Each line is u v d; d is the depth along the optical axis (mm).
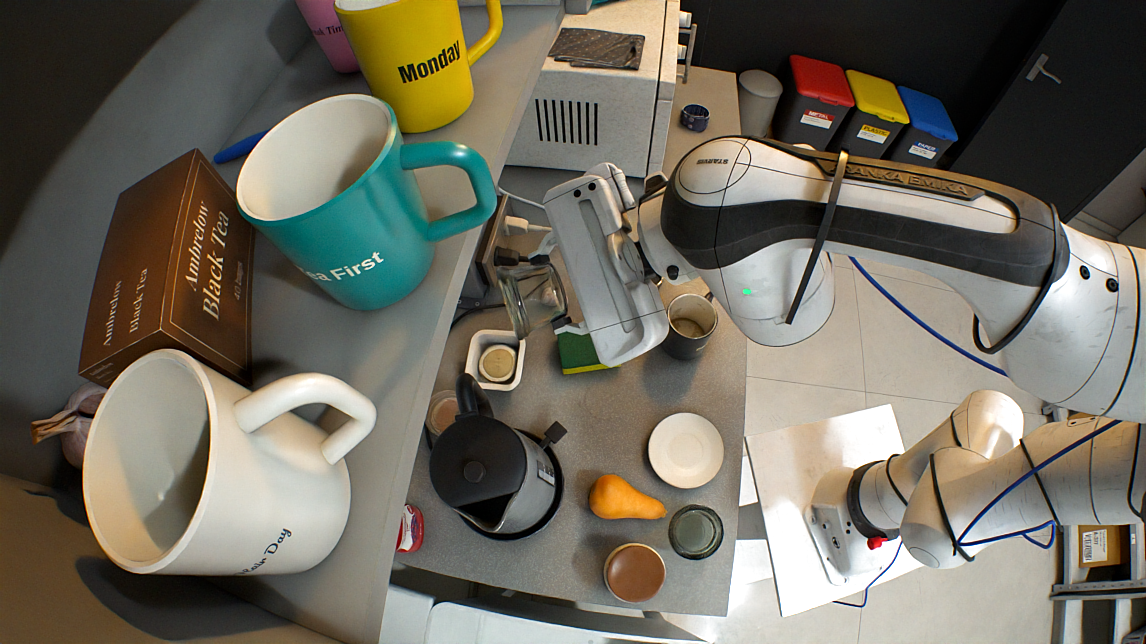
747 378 1741
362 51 227
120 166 211
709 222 265
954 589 1368
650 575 597
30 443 159
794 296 308
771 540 744
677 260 412
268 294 245
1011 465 354
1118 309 149
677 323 826
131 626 93
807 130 2000
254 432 135
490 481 508
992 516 362
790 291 303
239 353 215
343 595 180
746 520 1191
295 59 356
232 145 287
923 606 1355
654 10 830
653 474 727
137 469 133
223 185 228
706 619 1393
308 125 191
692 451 735
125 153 212
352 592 181
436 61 247
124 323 154
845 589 700
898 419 1661
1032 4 1201
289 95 329
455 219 228
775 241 255
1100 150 1373
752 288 299
